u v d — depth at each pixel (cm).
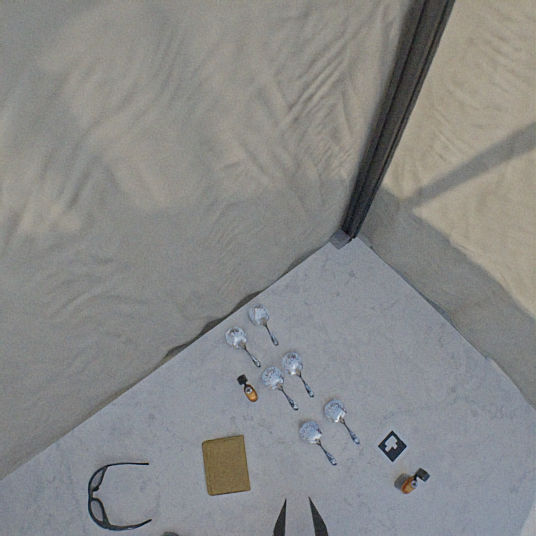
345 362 67.1
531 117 33.5
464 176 47.5
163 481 54.1
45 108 18.1
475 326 64.1
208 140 31.1
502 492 51.2
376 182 63.1
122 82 20.3
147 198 31.2
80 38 16.3
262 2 22.2
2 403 36.5
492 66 33.0
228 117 30.3
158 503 51.8
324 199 63.0
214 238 45.2
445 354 67.6
